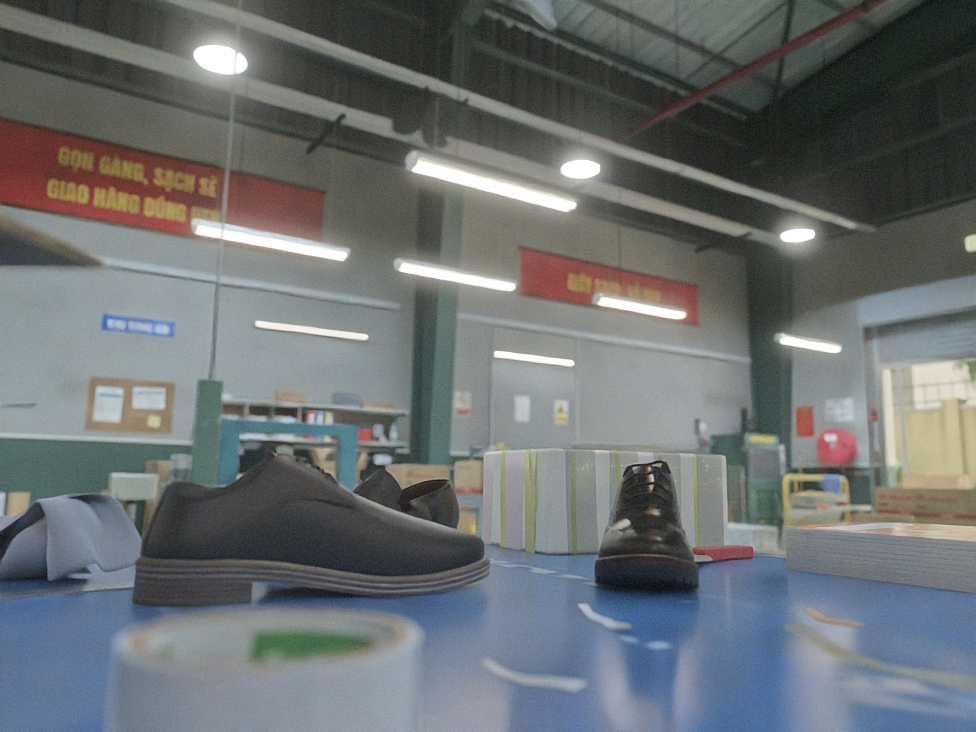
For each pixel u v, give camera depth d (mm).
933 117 9994
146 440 6877
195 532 567
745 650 444
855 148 10929
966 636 499
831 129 11255
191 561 562
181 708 191
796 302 11344
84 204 6828
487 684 360
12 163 6559
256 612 269
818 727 305
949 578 729
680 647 449
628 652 433
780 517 10596
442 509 964
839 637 488
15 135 6598
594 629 499
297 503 610
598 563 686
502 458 1130
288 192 7900
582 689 354
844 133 11068
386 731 209
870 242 10452
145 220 7095
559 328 9623
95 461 6633
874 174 10641
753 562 950
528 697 339
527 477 1054
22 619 496
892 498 6759
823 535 849
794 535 881
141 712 196
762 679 378
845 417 10497
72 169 6810
